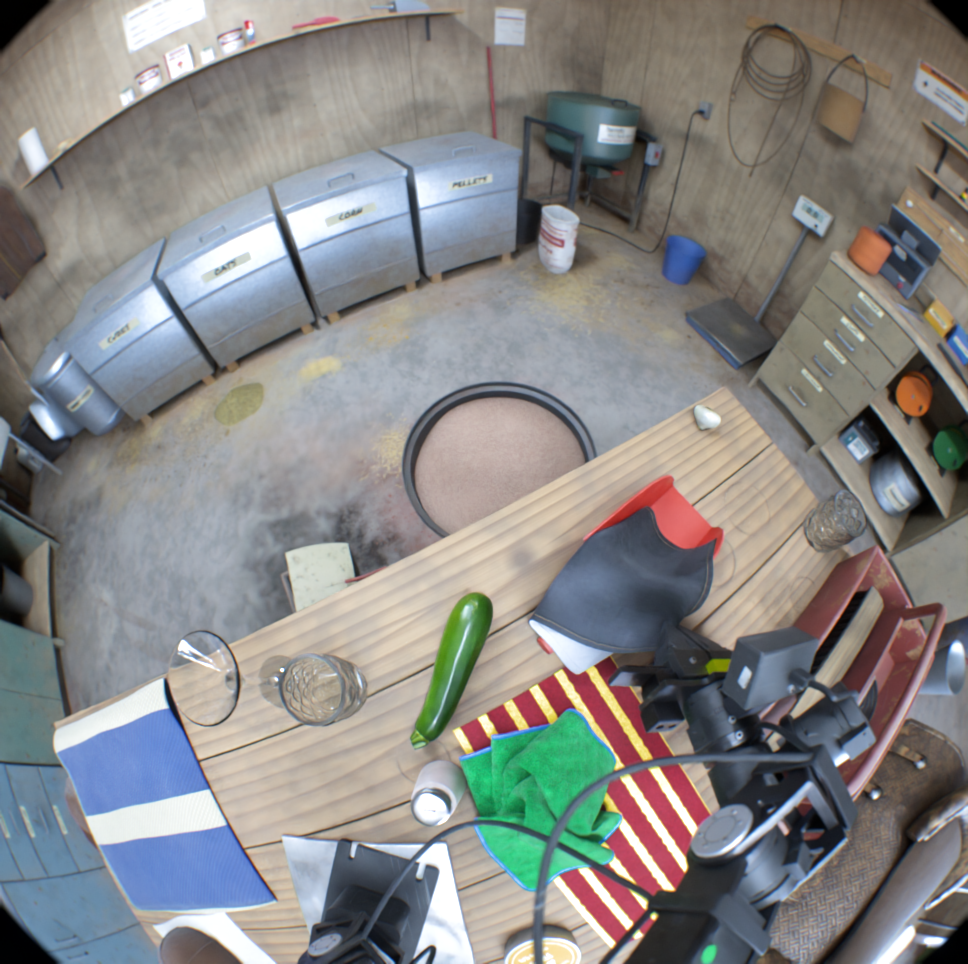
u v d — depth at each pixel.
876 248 0.829
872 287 0.894
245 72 0.963
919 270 0.777
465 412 1.258
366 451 1.588
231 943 0.188
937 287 0.830
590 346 1.874
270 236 1.380
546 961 0.213
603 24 1.356
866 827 0.240
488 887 0.300
